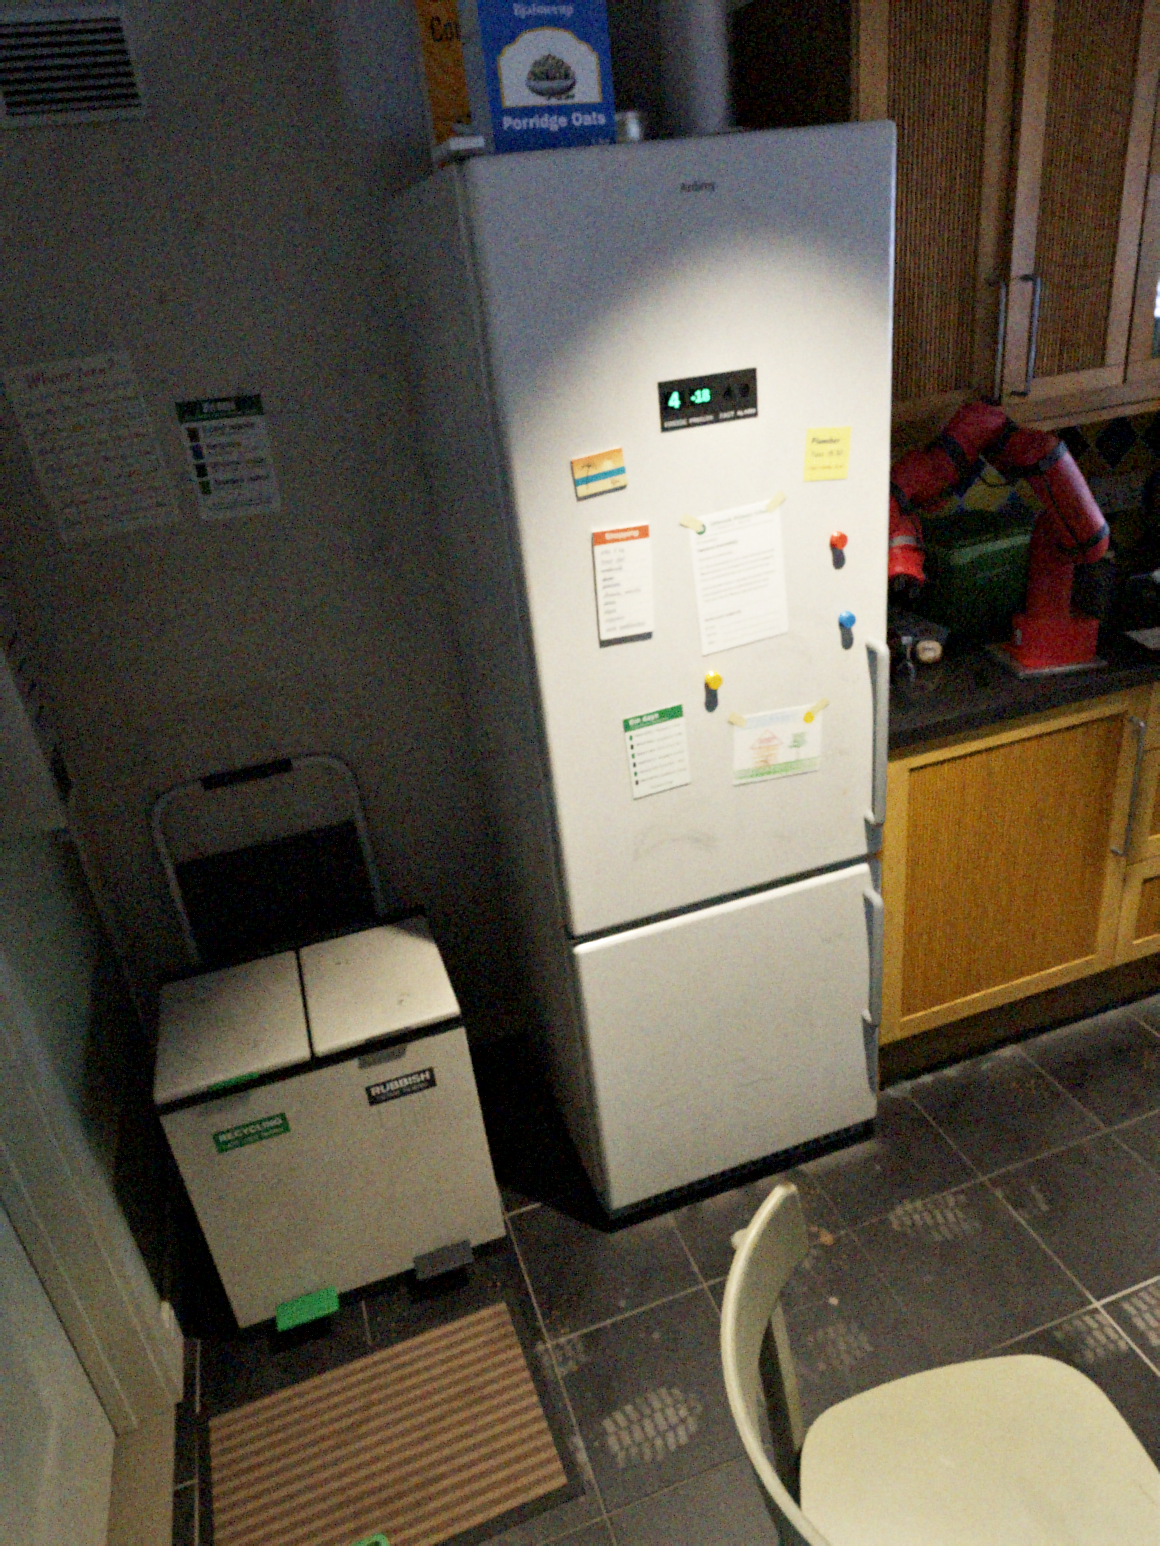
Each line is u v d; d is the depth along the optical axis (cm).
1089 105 175.1
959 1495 114.7
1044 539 194.0
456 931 246.5
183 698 205.3
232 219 177.0
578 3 139.6
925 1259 192.9
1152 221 187.8
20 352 174.7
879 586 165.1
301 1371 186.2
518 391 135.8
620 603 151.3
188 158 171.7
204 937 219.3
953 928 213.5
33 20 158.1
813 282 142.7
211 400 186.4
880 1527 112.7
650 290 136.1
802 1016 196.7
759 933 185.3
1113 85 175.7
